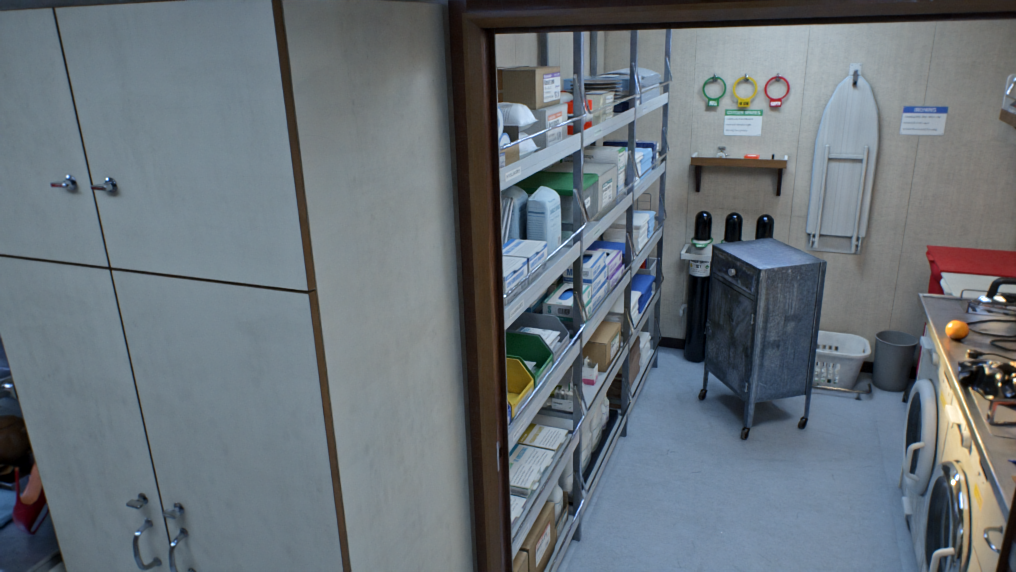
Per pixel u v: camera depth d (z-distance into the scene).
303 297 1.109
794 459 3.474
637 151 3.786
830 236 4.157
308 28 1.040
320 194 1.104
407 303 1.393
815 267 3.443
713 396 4.093
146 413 1.336
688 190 4.378
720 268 3.724
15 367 1.443
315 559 1.289
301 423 1.195
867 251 4.113
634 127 3.200
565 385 3.195
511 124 2.031
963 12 1.149
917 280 4.063
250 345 1.182
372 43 1.197
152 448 1.362
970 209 3.858
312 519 1.259
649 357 4.328
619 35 4.244
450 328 1.586
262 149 1.050
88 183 1.204
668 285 4.612
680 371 4.405
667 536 2.969
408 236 1.372
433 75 1.405
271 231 1.091
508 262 2.117
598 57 4.199
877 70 3.816
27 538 1.677
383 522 1.386
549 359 2.427
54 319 1.349
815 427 3.747
